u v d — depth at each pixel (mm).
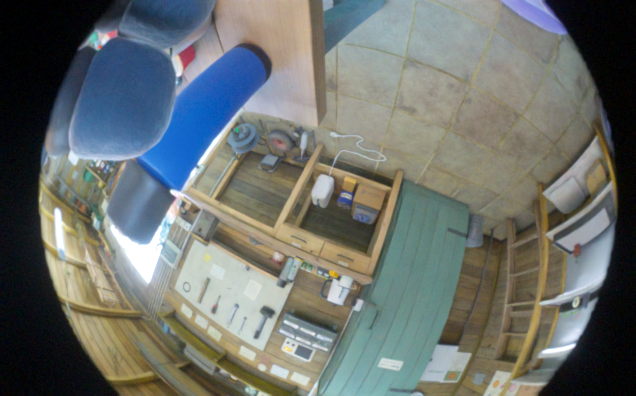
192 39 172
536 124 639
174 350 1266
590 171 361
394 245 1423
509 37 398
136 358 689
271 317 1529
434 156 1304
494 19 376
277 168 2196
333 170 1693
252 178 2150
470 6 398
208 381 1155
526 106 614
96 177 1966
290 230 1380
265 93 290
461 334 1353
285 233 1371
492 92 700
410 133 1236
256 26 181
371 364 1045
